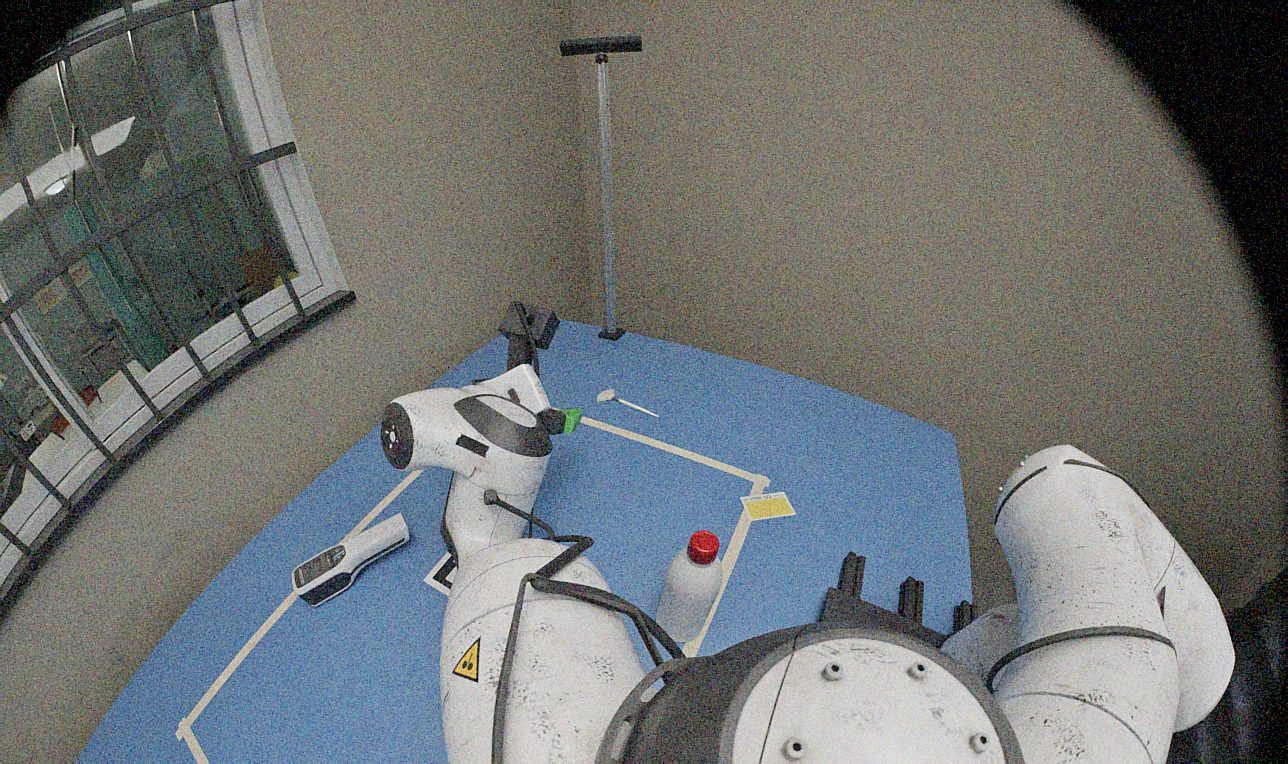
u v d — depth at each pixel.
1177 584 0.102
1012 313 0.806
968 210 0.704
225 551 0.720
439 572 0.641
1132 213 0.344
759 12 0.589
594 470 0.766
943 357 1.044
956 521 0.635
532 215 1.133
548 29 0.758
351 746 0.470
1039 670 0.123
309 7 0.324
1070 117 0.314
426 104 0.659
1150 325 0.478
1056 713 0.097
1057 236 0.569
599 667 0.165
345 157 0.594
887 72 0.560
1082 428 0.834
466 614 0.193
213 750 0.449
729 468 0.749
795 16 0.556
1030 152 0.472
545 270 1.311
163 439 0.535
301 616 0.598
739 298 1.321
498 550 0.223
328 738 0.475
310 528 0.720
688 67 0.807
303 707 0.502
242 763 0.442
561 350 1.070
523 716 0.145
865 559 0.570
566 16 0.766
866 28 0.491
